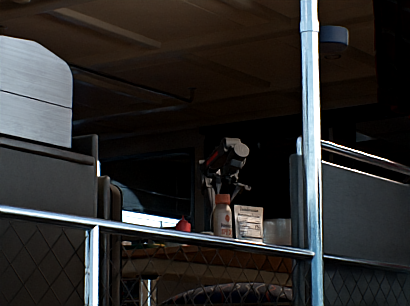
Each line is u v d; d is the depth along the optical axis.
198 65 6.617
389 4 3.064
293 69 6.824
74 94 7.433
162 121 8.276
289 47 6.347
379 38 3.083
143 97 7.440
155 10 5.670
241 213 4.153
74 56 6.513
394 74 3.052
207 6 5.610
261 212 4.217
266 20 5.755
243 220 4.145
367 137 8.838
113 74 6.923
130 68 6.783
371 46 6.334
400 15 3.124
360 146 9.103
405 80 3.097
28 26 5.929
